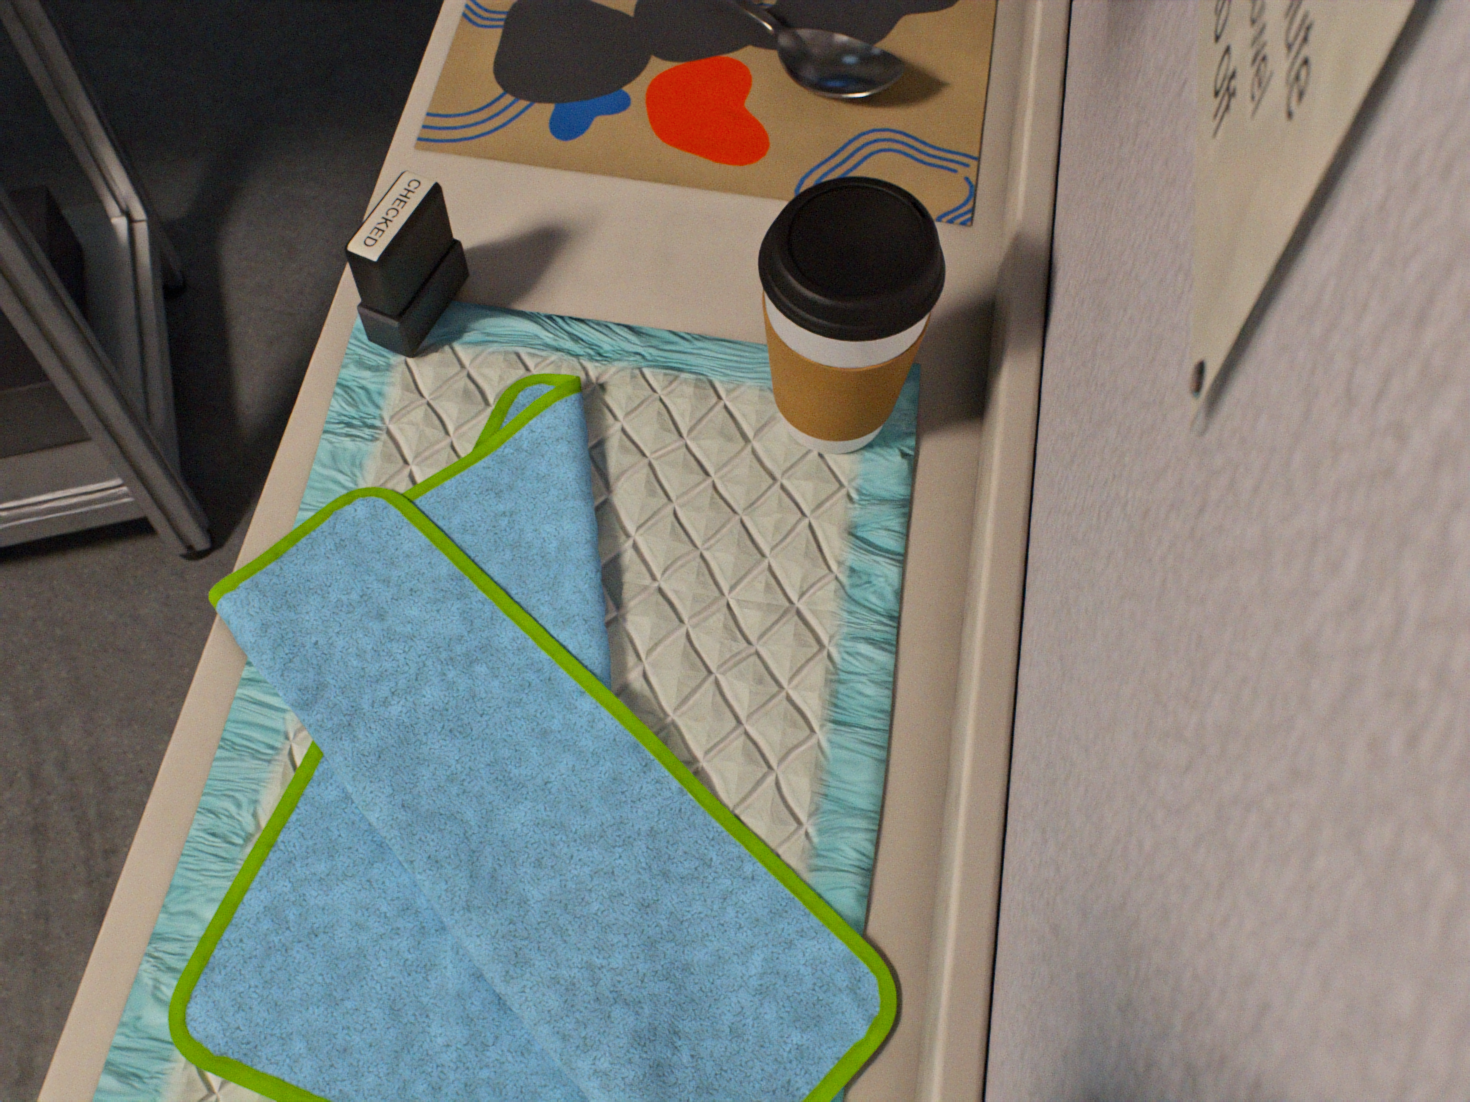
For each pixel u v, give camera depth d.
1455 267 0.176
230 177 1.824
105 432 1.340
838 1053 0.475
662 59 0.687
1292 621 0.217
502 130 0.665
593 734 0.516
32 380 1.374
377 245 0.552
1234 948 0.221
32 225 1.461
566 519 0.556
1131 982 0.279
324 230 1.786
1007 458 0.529
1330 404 0.215
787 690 0.537
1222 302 0.273
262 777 0.518
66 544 1.576
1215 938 0.231
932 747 0.530
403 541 0.558
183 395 1.669
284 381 1.681
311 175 1.828
